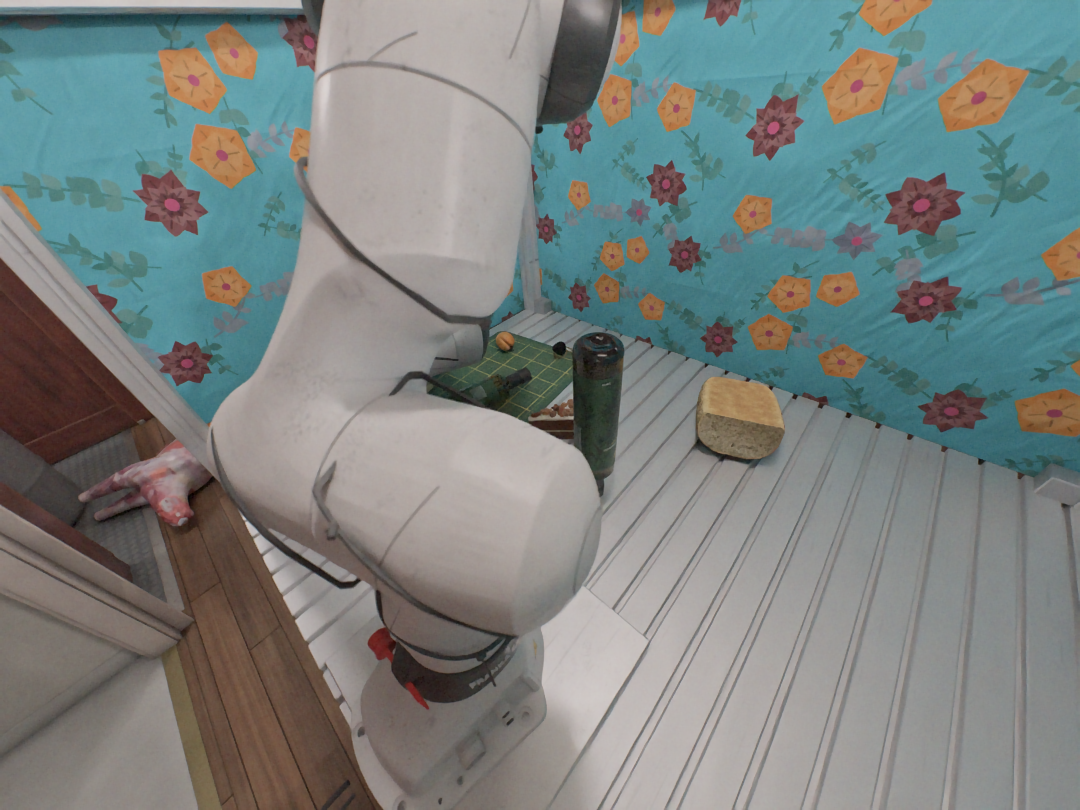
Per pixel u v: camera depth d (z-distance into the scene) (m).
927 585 0.471
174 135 0.502
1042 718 0.368
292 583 0.550
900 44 0.450
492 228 0.178
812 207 0.590
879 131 0.499
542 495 0.158
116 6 0.406
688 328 0.851
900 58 0.455
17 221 0.415
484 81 0.158
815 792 0.353
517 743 0.375
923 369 0.598
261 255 0.626
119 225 0.498
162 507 1.513
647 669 0.433
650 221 0.783
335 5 0.153
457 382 0.889
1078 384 0.491
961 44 0.420
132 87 0.460
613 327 1.002
